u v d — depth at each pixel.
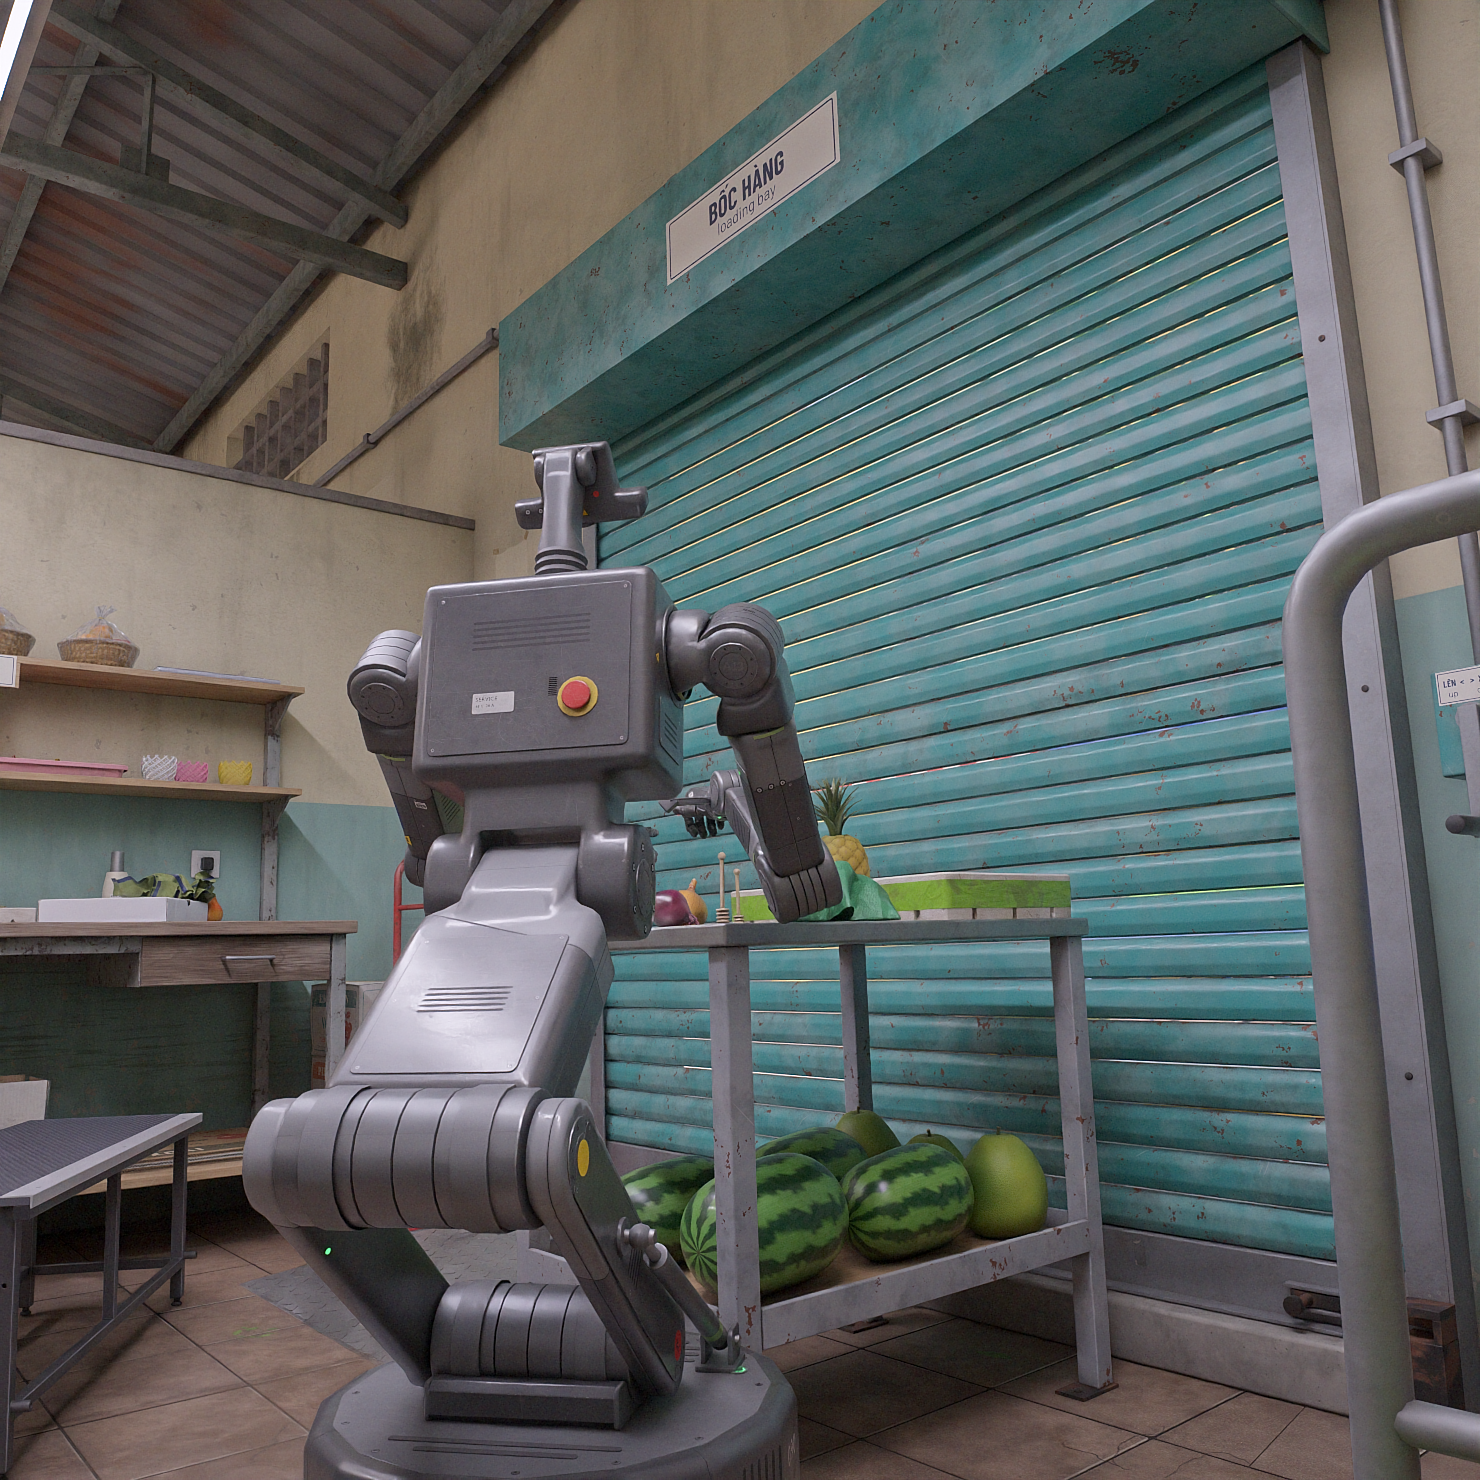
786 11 3.374
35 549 3.633
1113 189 2.422
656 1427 1.224
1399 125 1.982
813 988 2.911
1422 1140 1.827
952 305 2.734
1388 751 1.913
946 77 2.376
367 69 4.816
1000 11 2.279
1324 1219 1.956
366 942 4.102
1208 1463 1.680
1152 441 2.313
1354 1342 0.510
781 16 3.390
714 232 2.933
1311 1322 1.933
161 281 6.382
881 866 2.769
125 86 5.088
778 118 2.777
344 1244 1.142
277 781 3.951
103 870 3.625
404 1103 1.045
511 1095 1.039
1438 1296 1.790
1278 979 2.054
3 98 2.653
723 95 3.575
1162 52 2.138
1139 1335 2.090
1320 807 0.545
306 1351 2.308
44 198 5.884
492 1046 1.110
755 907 2.269
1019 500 2.561
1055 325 2.508
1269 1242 2.018
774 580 3.137
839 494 2.974
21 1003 3.438
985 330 2.654
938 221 2.633
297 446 6.380
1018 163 2.441
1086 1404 1.918
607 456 1.602
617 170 4.004
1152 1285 2.167
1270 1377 1.909
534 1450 1.174
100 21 4.609
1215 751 2.166
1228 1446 1.735
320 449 5.956
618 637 1.397
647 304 3.137
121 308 6.640
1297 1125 2.000
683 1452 1.161
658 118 3.838
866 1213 1.863
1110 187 2.428
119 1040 3.584
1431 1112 1.821
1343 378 2.013
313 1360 2.254
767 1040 3.029
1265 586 2.120
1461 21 1.975
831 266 2.797
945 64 2.380
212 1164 3.148
